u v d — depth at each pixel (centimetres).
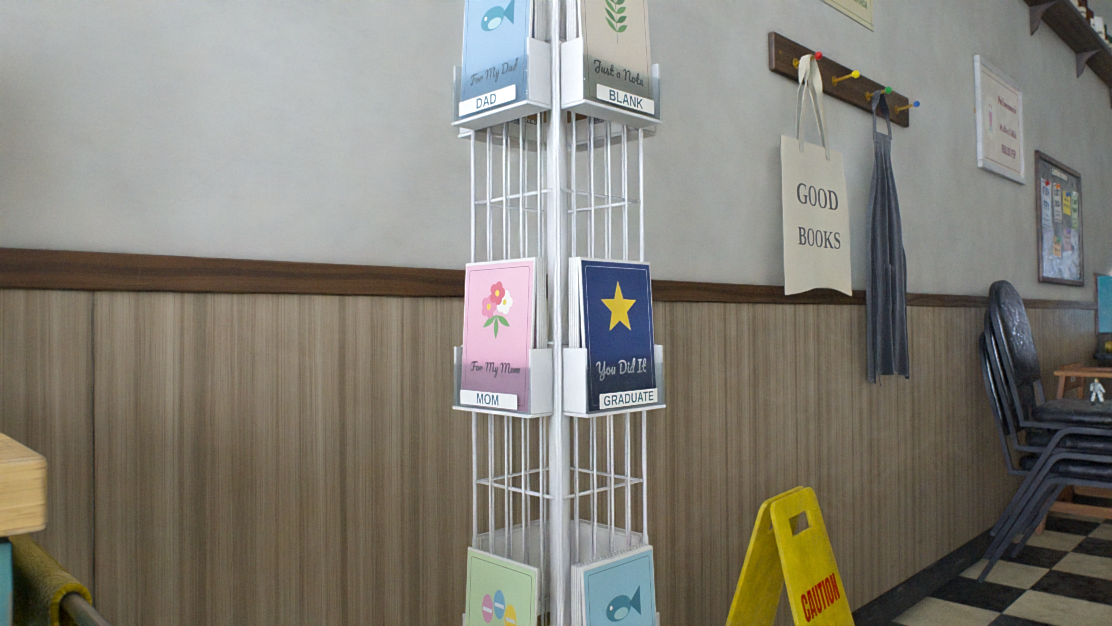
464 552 129.4
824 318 219.0
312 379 111.4
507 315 89.0
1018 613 250.0
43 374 88.1
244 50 105.8
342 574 113.8
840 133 229.7
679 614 169.6
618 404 87.7
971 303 301.7
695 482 174.7
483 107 90.4
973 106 314.7
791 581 145.2
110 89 94.0
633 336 91.7
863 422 235.0
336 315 114.3
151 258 95.5
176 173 99.3
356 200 117.4
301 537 109.6
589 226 103.7
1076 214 431.6
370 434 117.7
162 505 96.8
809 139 216.3
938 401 278.3
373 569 117.4
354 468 115.7
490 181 99.8
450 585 127.3
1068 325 414.4
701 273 178.7
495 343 90.1
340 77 116.0
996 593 268.9
